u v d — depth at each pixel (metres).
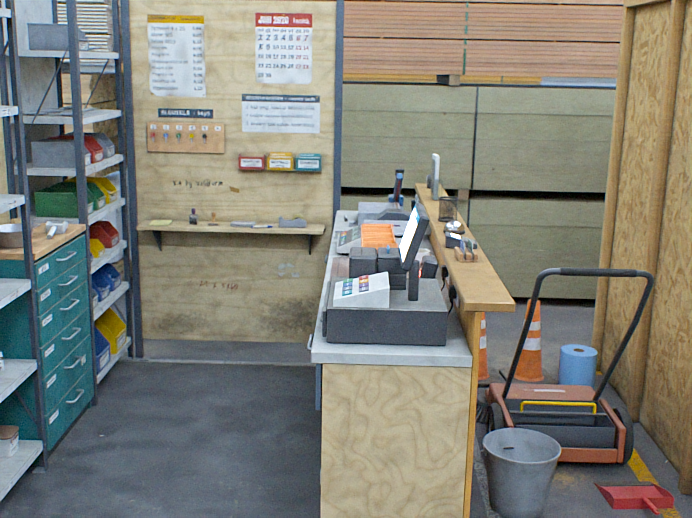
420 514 2.424
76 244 3.743
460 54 5.489
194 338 4.714
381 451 2.379
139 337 4.706
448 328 2.535
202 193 4.514
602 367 4.640
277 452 3.641
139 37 4.325
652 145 3.928
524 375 4.473
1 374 3.176
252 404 4.143
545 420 3.774
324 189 4.494
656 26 3.913
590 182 5.682
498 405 3.585
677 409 3.544
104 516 3.106
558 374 4.631
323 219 4.534
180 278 4.632
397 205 4.244
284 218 4.537
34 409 3.425
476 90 5.545
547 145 5.628
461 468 2.386
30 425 3.443
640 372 3.958
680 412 3.511
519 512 3.124
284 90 4.373
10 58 3.066
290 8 4.274
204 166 4.479
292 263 4.597
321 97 4.378
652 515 3.191
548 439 3.248
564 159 5.649
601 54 5.463
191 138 4.413
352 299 2.353
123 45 4.324
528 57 5.482
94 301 4.126
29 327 3.316
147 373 4.522
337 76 4.337
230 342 5.045
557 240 5.804
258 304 4.658
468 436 2.363
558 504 3.257
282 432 3.838
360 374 2.324
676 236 3.602
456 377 2.320
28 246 3.203
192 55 4.340
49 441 3.471
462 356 2.299
